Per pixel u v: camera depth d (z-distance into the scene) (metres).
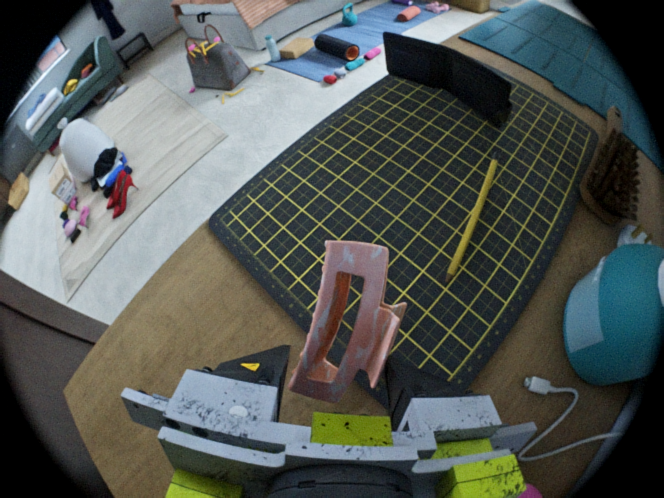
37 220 1.981
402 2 2.207
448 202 0.286
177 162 1.689
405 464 0.086
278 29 2.040
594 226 0.245
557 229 0.251
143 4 2.493
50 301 0.558
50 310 0.537
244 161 1.572
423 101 0.352
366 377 0.234
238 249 0.306
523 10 0.476
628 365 0.125
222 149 1.655
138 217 1.577
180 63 2.454
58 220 1.827
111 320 1.320
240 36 2.051
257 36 1.968
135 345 0.285
